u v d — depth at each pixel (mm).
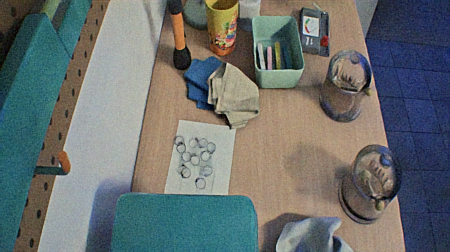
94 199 482
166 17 883
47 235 349
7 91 201
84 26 384
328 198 636
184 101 750
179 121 725
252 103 712
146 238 420
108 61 522
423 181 1575
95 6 411
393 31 2080
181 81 778
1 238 187
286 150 688
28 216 280
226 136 705
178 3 668
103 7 438
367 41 2033
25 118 215
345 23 865
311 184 651
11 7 244
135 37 658
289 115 728
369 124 714
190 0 886
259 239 603
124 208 439
